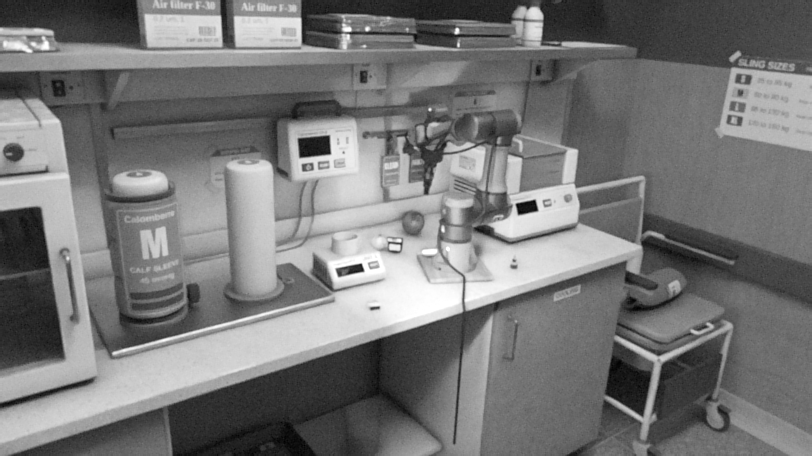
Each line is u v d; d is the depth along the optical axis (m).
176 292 1.375
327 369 2.207
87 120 1.524
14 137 1.024
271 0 1.458
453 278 1.693
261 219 1.456
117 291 1.349
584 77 2.543
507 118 1.668
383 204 2.108
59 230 1.075
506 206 1.775
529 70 2.280
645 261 2.864
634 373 2.930
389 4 1.922
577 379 2.082
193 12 1.372
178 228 1.351
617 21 2.559
